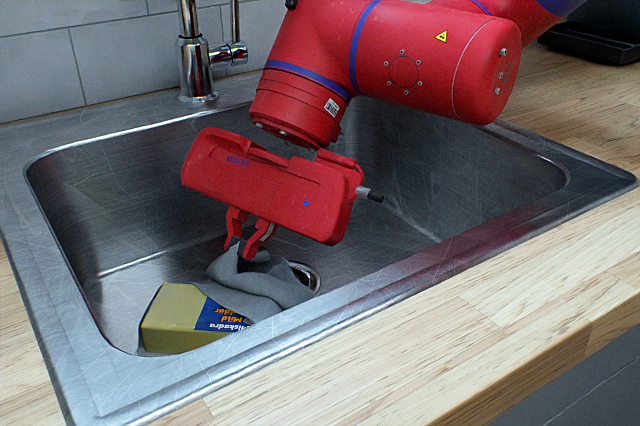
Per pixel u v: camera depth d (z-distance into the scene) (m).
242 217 0.638
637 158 0.612
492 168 0.679
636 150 0.628
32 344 0.390
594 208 0.528
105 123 0.703
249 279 0.620
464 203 0.730
